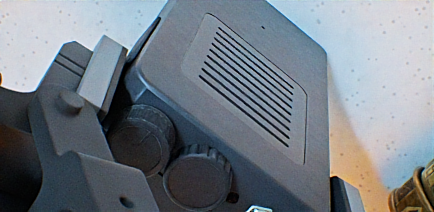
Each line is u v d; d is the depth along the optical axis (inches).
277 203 6.44
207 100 6.63
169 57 6.76
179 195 6.30
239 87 7.38
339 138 11.14
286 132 7.35
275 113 7.52
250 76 7.80
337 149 11.21
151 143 5.95
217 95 6.88
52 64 5.98
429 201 9.82
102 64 6.16
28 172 5.16
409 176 11.27
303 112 8.09
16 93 5.29
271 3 10.42
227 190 6.22
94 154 4.89
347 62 10.64
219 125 6.43
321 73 9.57
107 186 4.30
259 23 9.35
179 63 6.81
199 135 6.26
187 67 6.89
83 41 10.96
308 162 7.15
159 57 6.61
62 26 10.89
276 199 6.43
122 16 10.73
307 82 8.91
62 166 4.50
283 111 7.71
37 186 5.26
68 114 5.09
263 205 6.47
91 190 4.17
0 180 5.13
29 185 5.23
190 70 6.88
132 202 4.33
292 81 8.59
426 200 9.79
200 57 7.27
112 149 6.01
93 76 5.88
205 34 7.82
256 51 8.51
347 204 6.88
